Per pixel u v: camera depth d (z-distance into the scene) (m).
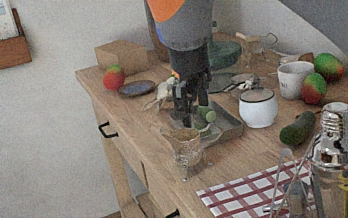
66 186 2.247
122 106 1.511
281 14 1.652
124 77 1.634
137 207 2.099
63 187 2.243
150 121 1.366
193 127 0.970
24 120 2.085
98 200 2.329
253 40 1.669
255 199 0.932
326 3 0.395
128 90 1.609
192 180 1.040
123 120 1.407
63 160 2.204
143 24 2.151
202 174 1.055
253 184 0.978
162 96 1.382
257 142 1.144
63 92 2.111
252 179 0.995
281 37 1.695
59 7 1.999
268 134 1.171
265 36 1.628
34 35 1.996
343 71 1.371
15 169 2.135
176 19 0.844
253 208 0.906
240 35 1.657
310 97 1.244
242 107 1.204
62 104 2.125
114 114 1.462
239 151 1.120
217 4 2.090
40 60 2.035
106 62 1.836
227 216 0.896
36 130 2.117
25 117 2.083
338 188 0.714
